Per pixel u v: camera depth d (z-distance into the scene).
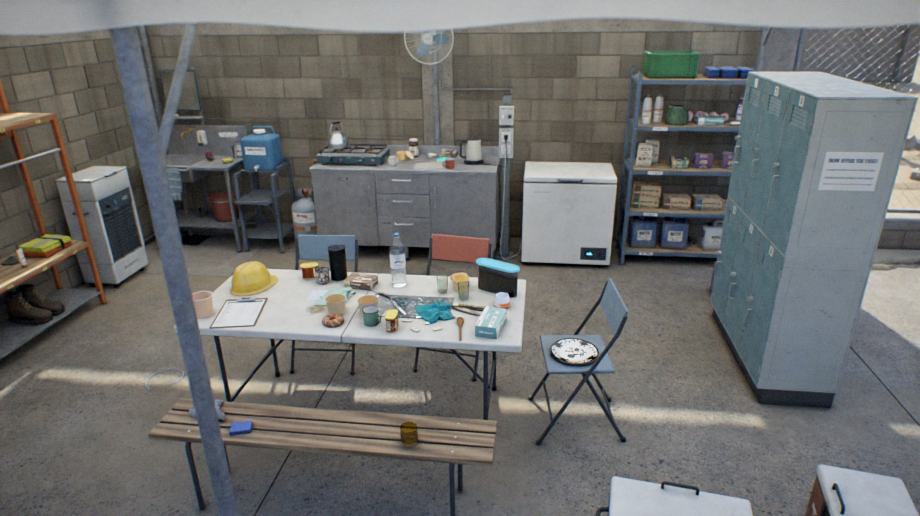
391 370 4.070
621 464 3.219
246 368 4.116
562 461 3.246
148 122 1.523
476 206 5.453
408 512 2.937
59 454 3.351
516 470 3.189
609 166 5.562
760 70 5.299
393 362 4.160
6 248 4.618
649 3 1.244
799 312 3.421
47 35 4.924
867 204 3.143
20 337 4.304
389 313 3.070
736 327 4.055
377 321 3.118
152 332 4.586
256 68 5.995
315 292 3.485
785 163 3.350
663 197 5.488
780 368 3.571
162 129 1.620
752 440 3.379
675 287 5.176
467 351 4.277
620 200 5.809
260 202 5.696
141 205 6.180
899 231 5.809
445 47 5.686
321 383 3.942
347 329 3.088
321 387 3.901
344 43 5.793
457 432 2.789
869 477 2.644
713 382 3.893
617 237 5.923
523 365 4.104
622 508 2.477
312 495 3.046
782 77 3.703
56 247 4.601
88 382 3.988
